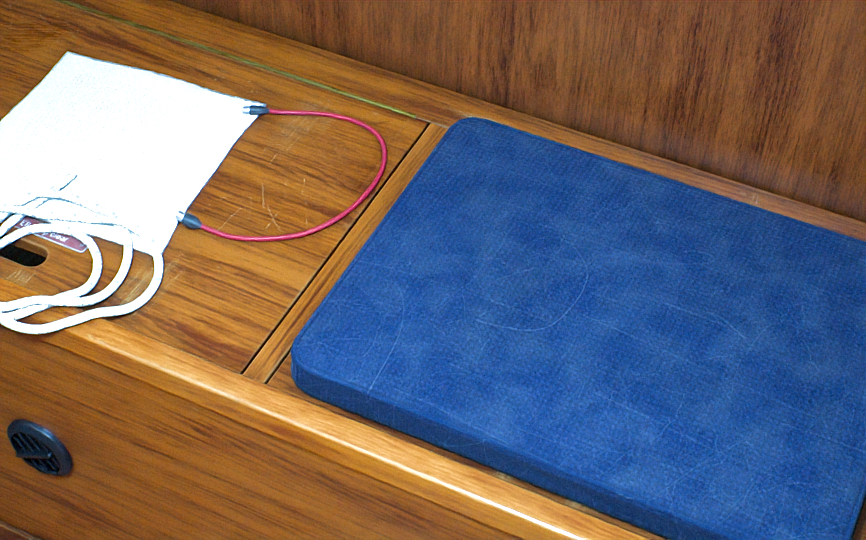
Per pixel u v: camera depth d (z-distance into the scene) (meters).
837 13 1.580
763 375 1.506
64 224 1.721
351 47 1.946
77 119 1.854
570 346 1.529
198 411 1.579
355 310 1.571
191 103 1.878
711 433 1.453
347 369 1.515
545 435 1.456
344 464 1.503
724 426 1.459
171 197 1.754
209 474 1.661
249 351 1.592
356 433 1.488
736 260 1.622
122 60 1.945
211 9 2.021
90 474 1.799
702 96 1.736
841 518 1.393
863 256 1.635
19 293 1.619
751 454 1.437
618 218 1.667
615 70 1.770
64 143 1.823
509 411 1.475
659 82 1.751
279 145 1.829
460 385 1.498
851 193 1.730
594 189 1.704
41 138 1.829
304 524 1.637
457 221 1.665
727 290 1.587
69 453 1.786
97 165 1.795
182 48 1.964
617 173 1.728
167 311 1.632
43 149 1.814
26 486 1.907
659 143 1.813
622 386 1.493
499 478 1.455
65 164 1.793
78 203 1.734
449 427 1.468
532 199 1.686
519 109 1.882
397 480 1.477
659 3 1.677
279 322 1.625
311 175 1.791
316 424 1.496
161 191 1.761
